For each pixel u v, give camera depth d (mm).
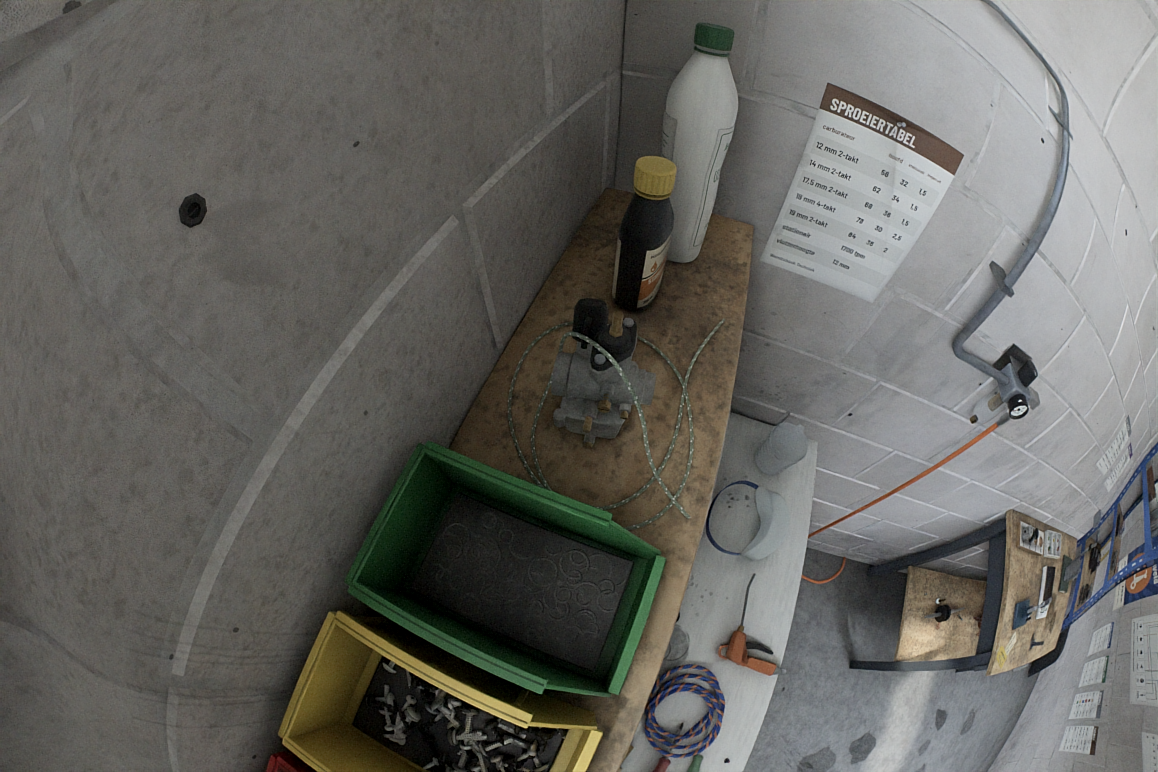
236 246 104
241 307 115
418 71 148
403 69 139
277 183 110
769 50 318
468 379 325
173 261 82
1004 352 433
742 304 400
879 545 1262
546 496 223
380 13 109
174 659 92
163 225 74
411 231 196
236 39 62
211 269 98
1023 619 475
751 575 715
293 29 80
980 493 740
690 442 317
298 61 91
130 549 77
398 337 217
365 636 179
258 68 78
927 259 421
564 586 245
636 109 451
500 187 267
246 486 141
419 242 213
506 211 289
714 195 363
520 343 374
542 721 165
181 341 96
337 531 207
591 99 362
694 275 423
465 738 191
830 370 691
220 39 56
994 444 592
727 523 775
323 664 173
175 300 87
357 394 197
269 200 110
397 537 231
